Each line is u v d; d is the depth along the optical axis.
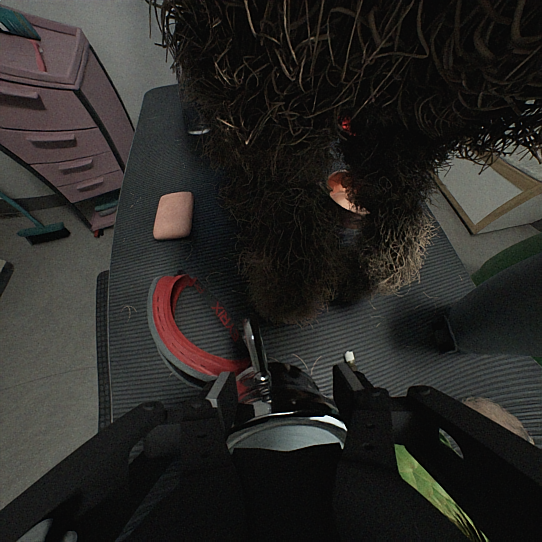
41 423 0.931
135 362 0.300
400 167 0.166
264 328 0.329
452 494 0.062
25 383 1.002
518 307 0.160
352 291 0.302
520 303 0.157
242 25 0.067
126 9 0.884
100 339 1.103
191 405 0.085
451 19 0.058
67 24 0.901
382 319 0.335
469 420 0.059
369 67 0.075
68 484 0.050
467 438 0.055
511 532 0.053
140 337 0.317
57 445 0.896
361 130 0.170
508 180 1.186
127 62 0.985
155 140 0.527
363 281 0.276
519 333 0.172
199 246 0.384
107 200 1.310
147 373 0.295
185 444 0.054
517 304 0.160
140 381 0.289
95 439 0.062
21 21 0.801
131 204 0.428
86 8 0.879
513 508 0.051
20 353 1.063
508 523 0.053
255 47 0.065
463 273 0.371
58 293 1.219
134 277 0.358
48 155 0.883
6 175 1.302
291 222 0.173
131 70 1.008
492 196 1.264
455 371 0.296
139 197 0.435
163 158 0.489
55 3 0.873
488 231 1.431
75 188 1.044
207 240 0.389
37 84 0.716
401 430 0.074
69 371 1.026
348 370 0.115
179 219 0.374
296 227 0.175
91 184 1.030
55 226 1.308
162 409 0.081
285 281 0.184
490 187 1.265
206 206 0.421
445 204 1.598
